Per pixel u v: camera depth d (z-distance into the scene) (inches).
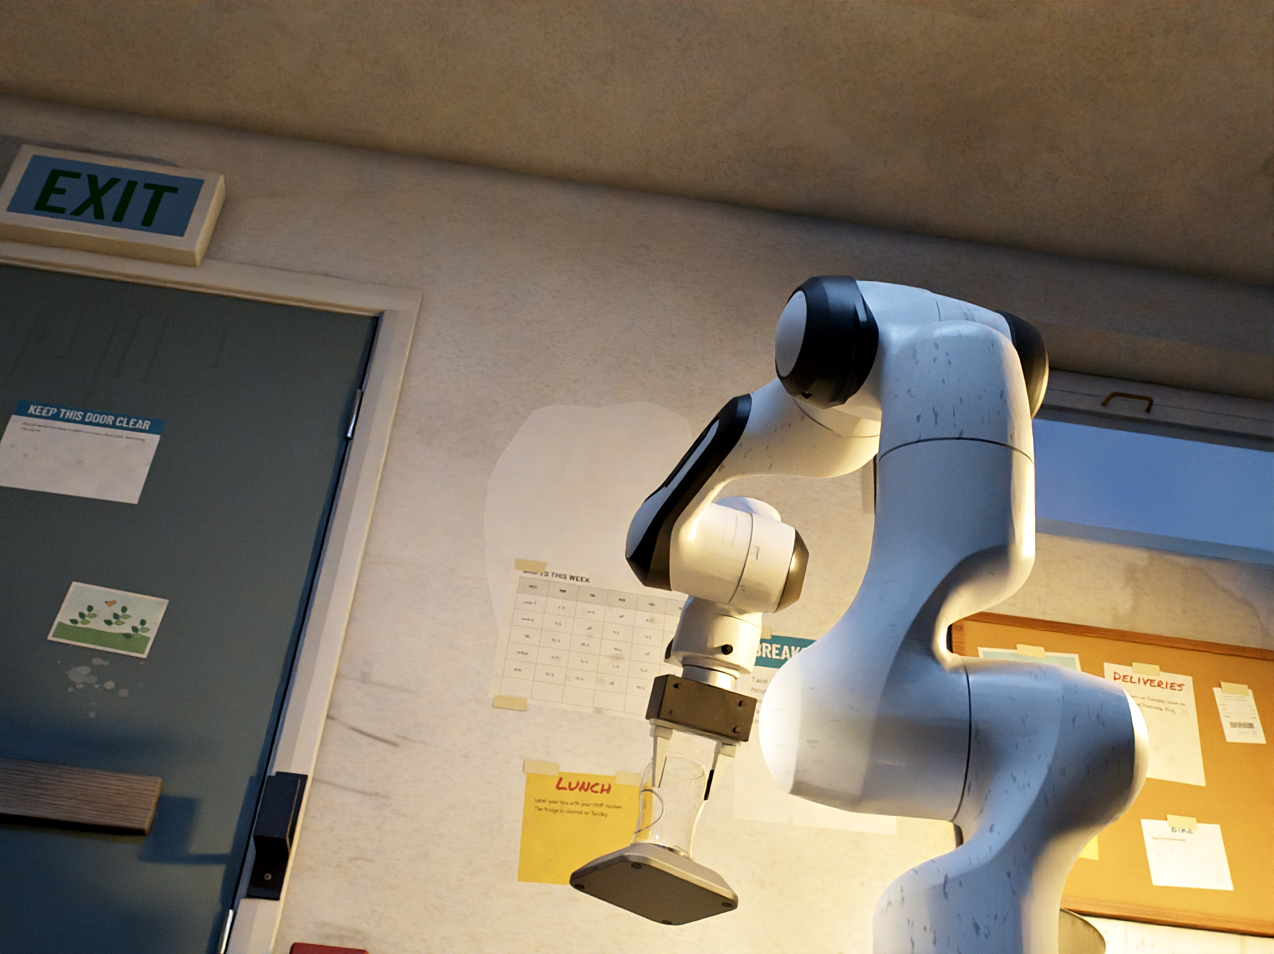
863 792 37.34
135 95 97.73
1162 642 84.73
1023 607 85.57
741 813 75.59
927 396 40.64
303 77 95.59
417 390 88.65
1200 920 75.03
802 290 45.21
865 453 51.76
